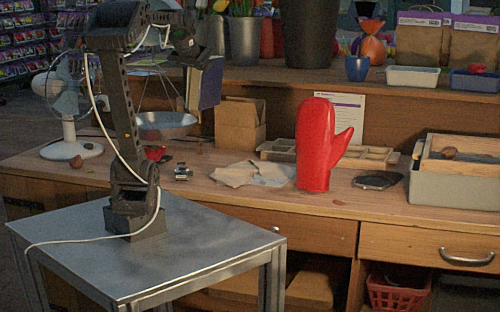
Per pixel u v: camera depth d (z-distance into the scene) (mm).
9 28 6110
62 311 1870
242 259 1131
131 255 1119
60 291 1831
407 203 1398
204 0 2185
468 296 1684
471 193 1328
